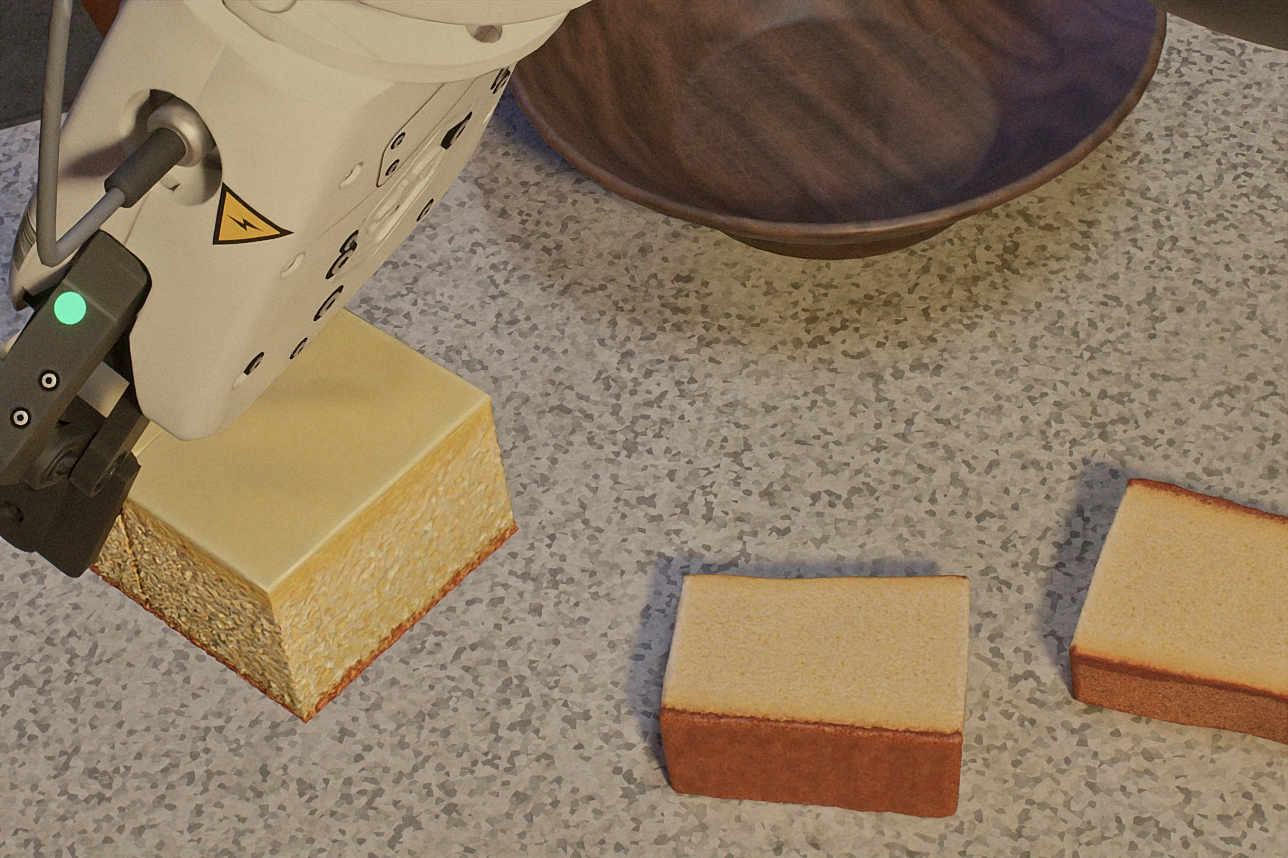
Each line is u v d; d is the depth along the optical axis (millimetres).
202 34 549
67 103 2403
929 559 1046
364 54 549
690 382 1111
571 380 1117
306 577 639
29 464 605
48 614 1065
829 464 1079
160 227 575
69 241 539
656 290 1144
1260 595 986
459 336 1137
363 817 995
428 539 664
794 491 1072
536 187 1188
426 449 651
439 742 1013
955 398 1094
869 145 1169
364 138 559
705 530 1063
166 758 1018
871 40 1209
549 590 1052
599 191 1183
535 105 1122
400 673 1033
